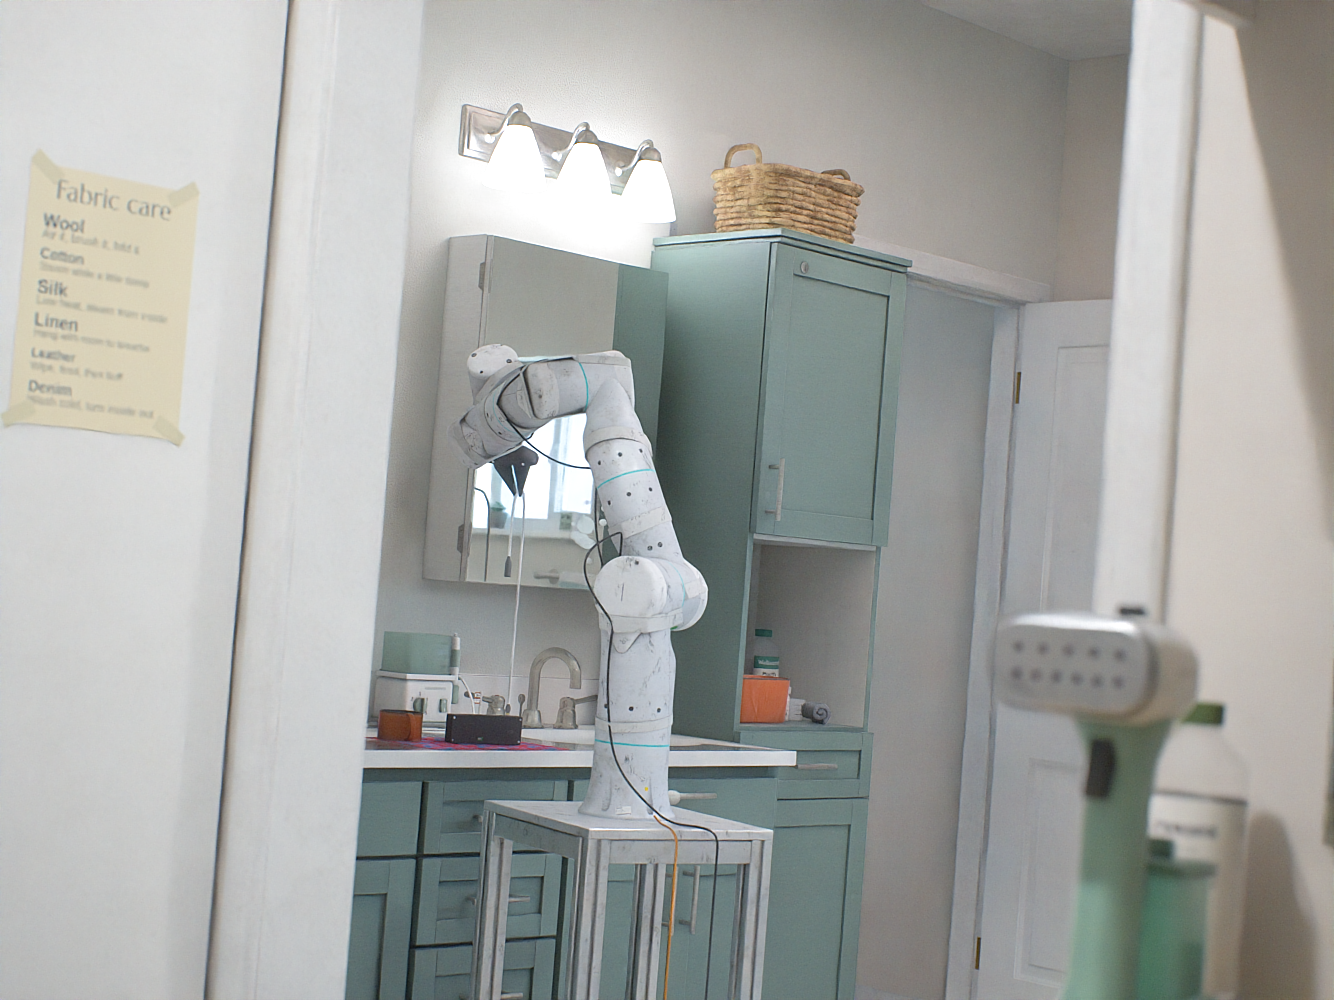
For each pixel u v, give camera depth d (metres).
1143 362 1.693
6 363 2.320
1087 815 1.347
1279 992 1.584
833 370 4.836
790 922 4.779
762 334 4.693
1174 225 1.684
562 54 4.757
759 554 5.221
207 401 2.498
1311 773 1.581
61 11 2.355
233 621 2.529
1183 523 1.674
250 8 2.526
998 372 6.050
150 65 2.435
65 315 2.367
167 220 2.453
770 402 4.683
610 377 3.747
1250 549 1.632
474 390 4.178
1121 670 1.278
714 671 4.708
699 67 5.056
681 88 5.016
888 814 6.316
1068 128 6.074
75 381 2.377
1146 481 1.682
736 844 3.506
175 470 2.470
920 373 6.372
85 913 2.402
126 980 2.440
